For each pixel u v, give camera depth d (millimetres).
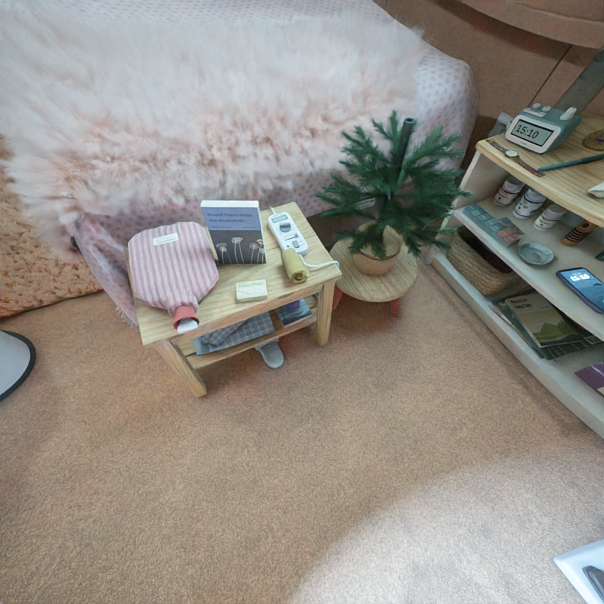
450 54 1524
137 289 821
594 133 1043
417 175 845
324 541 949
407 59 1083
